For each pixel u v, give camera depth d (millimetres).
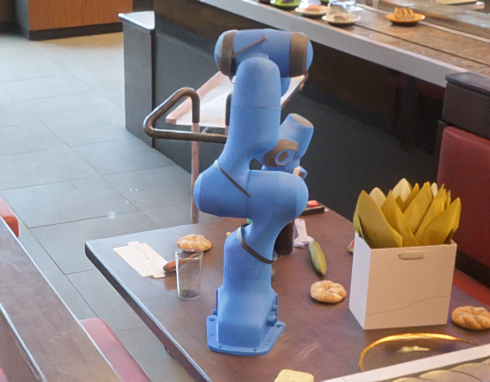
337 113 4098
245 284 2305
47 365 1603
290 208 2206
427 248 2289
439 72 3410
